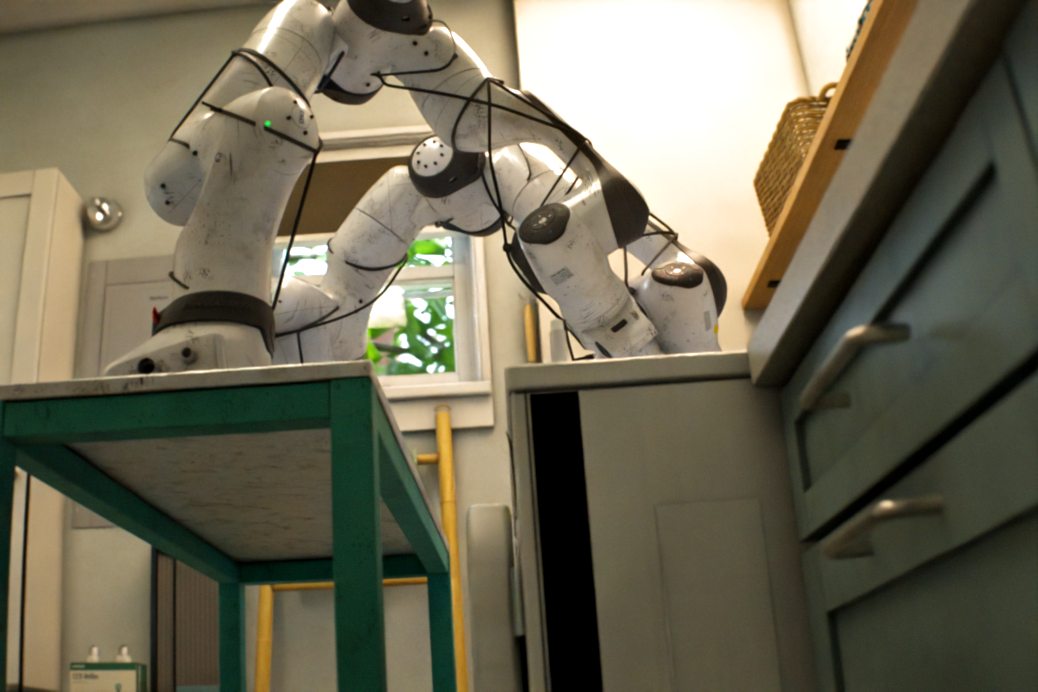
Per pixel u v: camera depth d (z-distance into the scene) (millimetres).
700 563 909
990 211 516
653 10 2889
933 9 498
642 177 2709
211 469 1236
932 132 562
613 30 2866
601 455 944
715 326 1453
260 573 1793
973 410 553
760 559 909
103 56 2969
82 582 2455
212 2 2994
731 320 2575
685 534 917
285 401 968
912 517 587
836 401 741
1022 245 470
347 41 1439
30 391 973
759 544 914
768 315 883
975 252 538
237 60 1325
